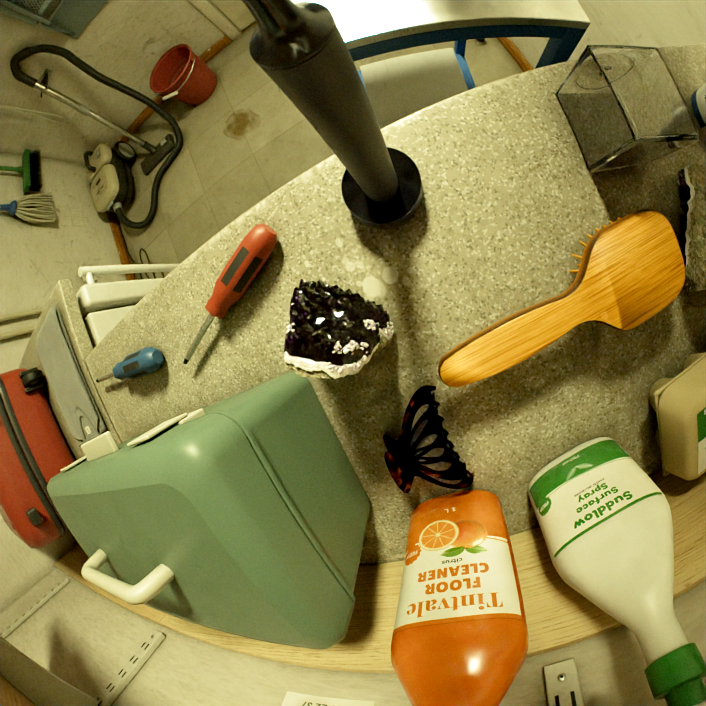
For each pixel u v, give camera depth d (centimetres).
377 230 24.5
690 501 15.7
